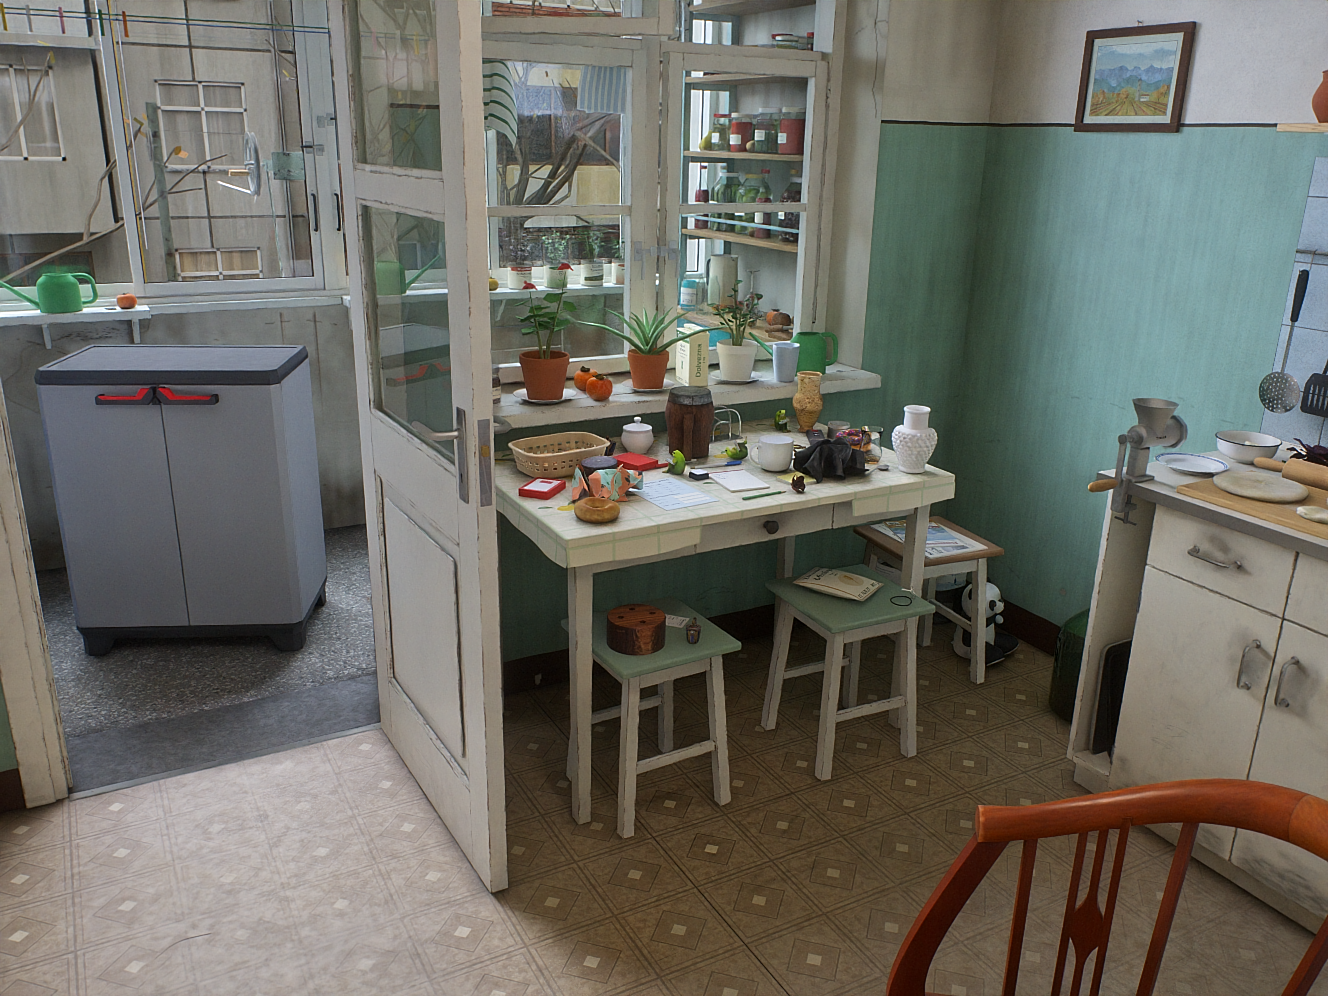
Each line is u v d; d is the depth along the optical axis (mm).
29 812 2586
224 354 3343
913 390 3594
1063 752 2936
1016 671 3382
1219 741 2342
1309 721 2157
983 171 3464
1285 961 2196
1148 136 2932
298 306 4136
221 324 4039
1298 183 2598
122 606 3299
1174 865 1370
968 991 2101
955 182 3424
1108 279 3106
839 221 3451
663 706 2831
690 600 3397
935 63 3254
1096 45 3028
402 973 2115
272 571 3308
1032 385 3407
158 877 2371
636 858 2467
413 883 2369
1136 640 2496
